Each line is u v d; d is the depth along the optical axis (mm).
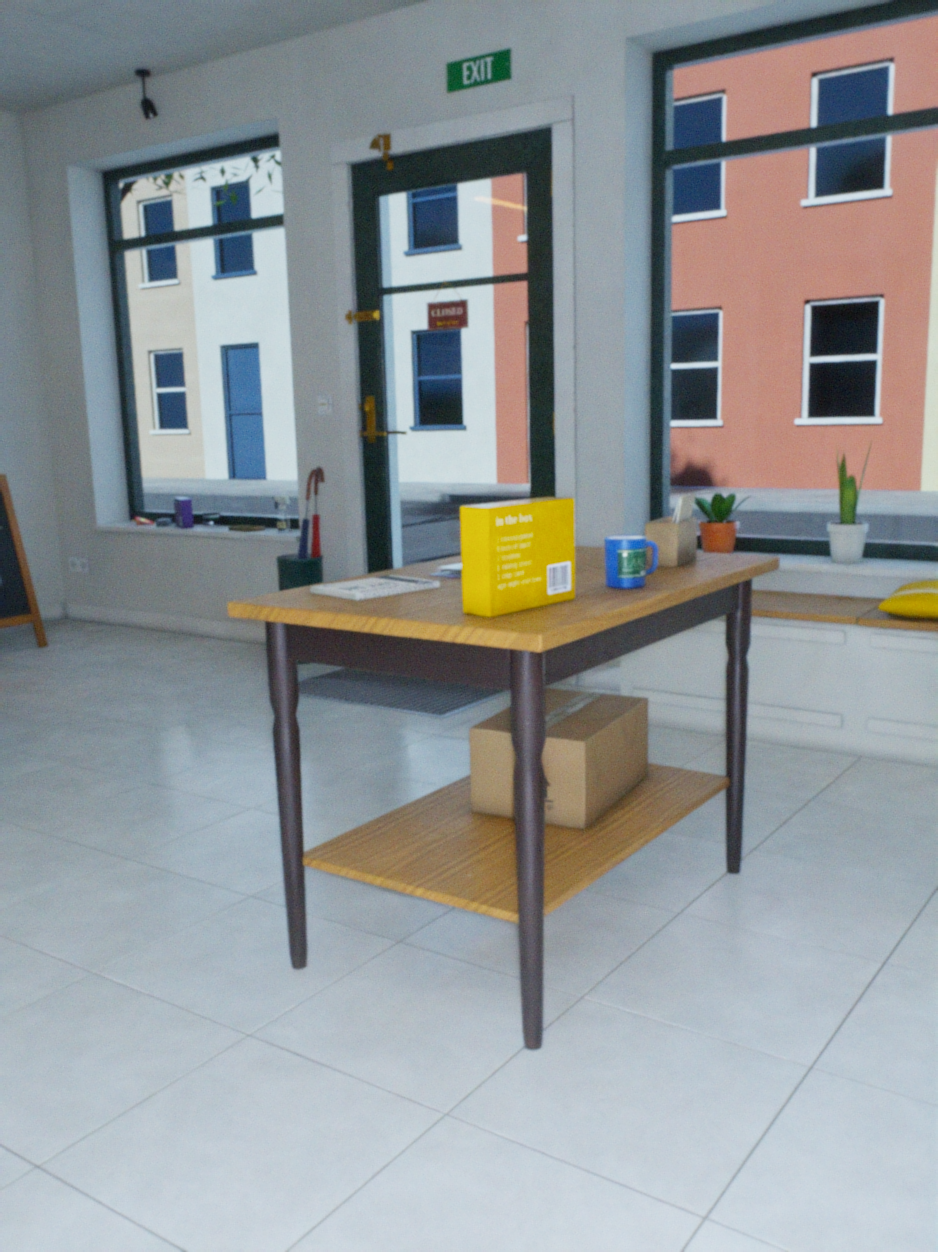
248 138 5455
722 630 3832
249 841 3052
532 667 1878
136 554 6132
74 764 3778
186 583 5944
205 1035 2098
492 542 1938
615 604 2051
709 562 2569
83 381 6141
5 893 2755
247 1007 2194
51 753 3910
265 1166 1727
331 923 2547
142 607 6178
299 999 2219
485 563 1944
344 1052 2030
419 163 4699
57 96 5751
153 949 2444
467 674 1966
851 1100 1853
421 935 2478
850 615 3591
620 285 4284
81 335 6093
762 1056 1985
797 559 4155
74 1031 2123
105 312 6203
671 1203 1626
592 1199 1637
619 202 4231
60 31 4795
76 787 3539
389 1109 1861
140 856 2967
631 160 4235
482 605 1964
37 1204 1656
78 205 6008
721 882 2713
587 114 4245
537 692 1889
